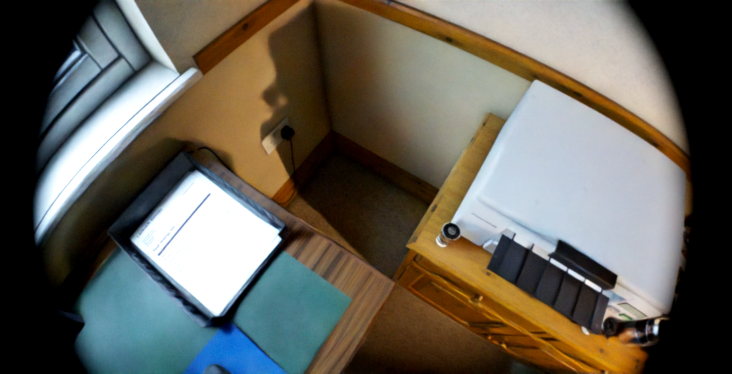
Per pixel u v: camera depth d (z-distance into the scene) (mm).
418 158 1251
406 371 1160
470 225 592
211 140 834
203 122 773
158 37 542
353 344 541
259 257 602
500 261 532
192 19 585
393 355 1187
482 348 1196
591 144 543
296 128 1204
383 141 1304
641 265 438
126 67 612
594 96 603
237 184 683
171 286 567
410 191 1499
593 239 459
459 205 696
